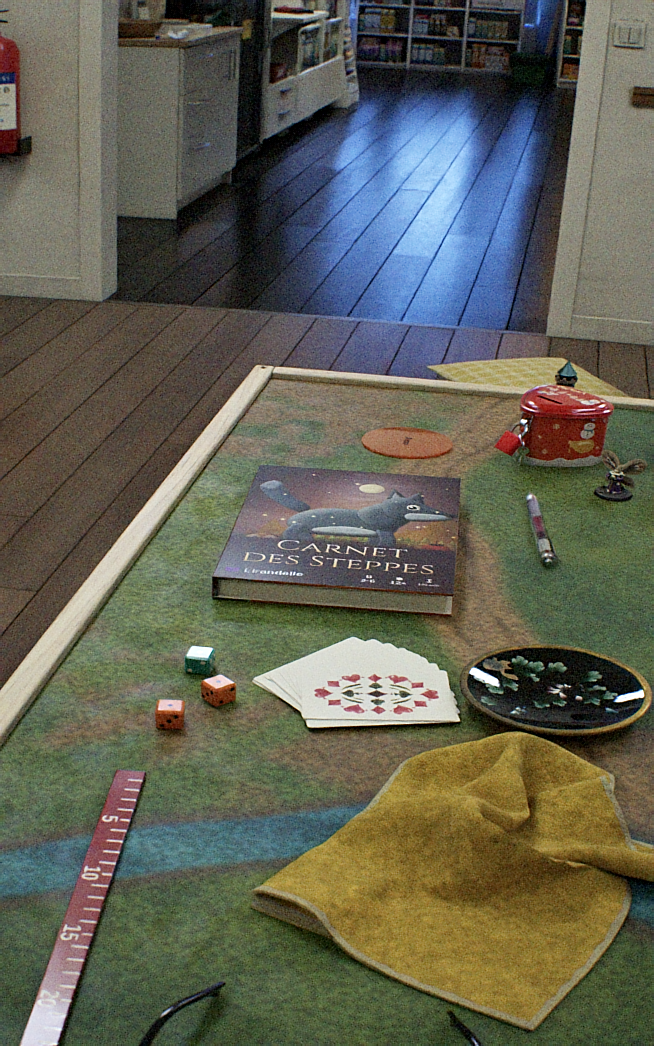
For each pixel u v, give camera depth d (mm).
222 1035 610
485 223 6141
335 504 1120
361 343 4346
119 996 630
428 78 12034
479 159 7829
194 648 909
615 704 874
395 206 6410
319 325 4513
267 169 7222
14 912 682
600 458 1280
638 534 1138
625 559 1093
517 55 12295
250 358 4160
